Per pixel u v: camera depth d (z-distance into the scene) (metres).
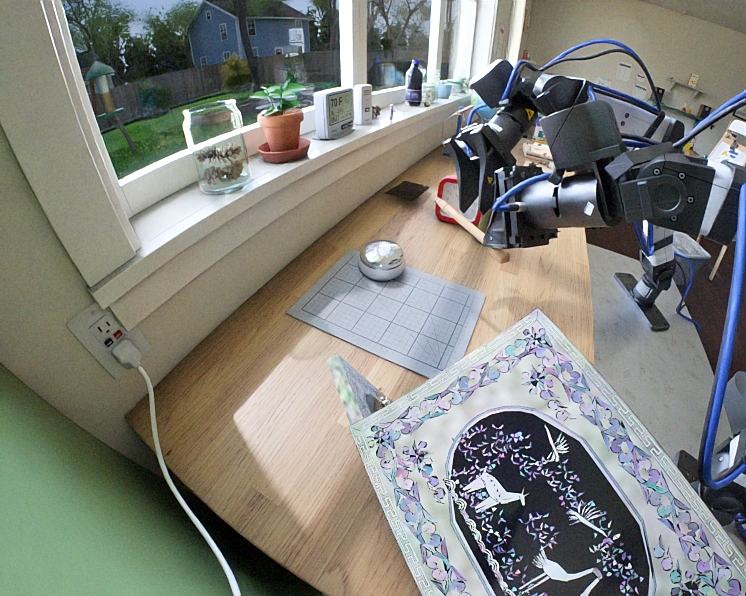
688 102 2.786
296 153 0.520
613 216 0.235
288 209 0.558
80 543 0.113
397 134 0.851
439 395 0.163
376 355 0.464
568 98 0.358
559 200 0.272
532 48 3.616
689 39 2.292
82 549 0.110
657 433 0.376
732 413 0.827
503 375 0.155
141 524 0.212
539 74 0.384
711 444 0.124
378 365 0.451
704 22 2.043
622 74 3.140
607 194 0.229
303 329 0.501
